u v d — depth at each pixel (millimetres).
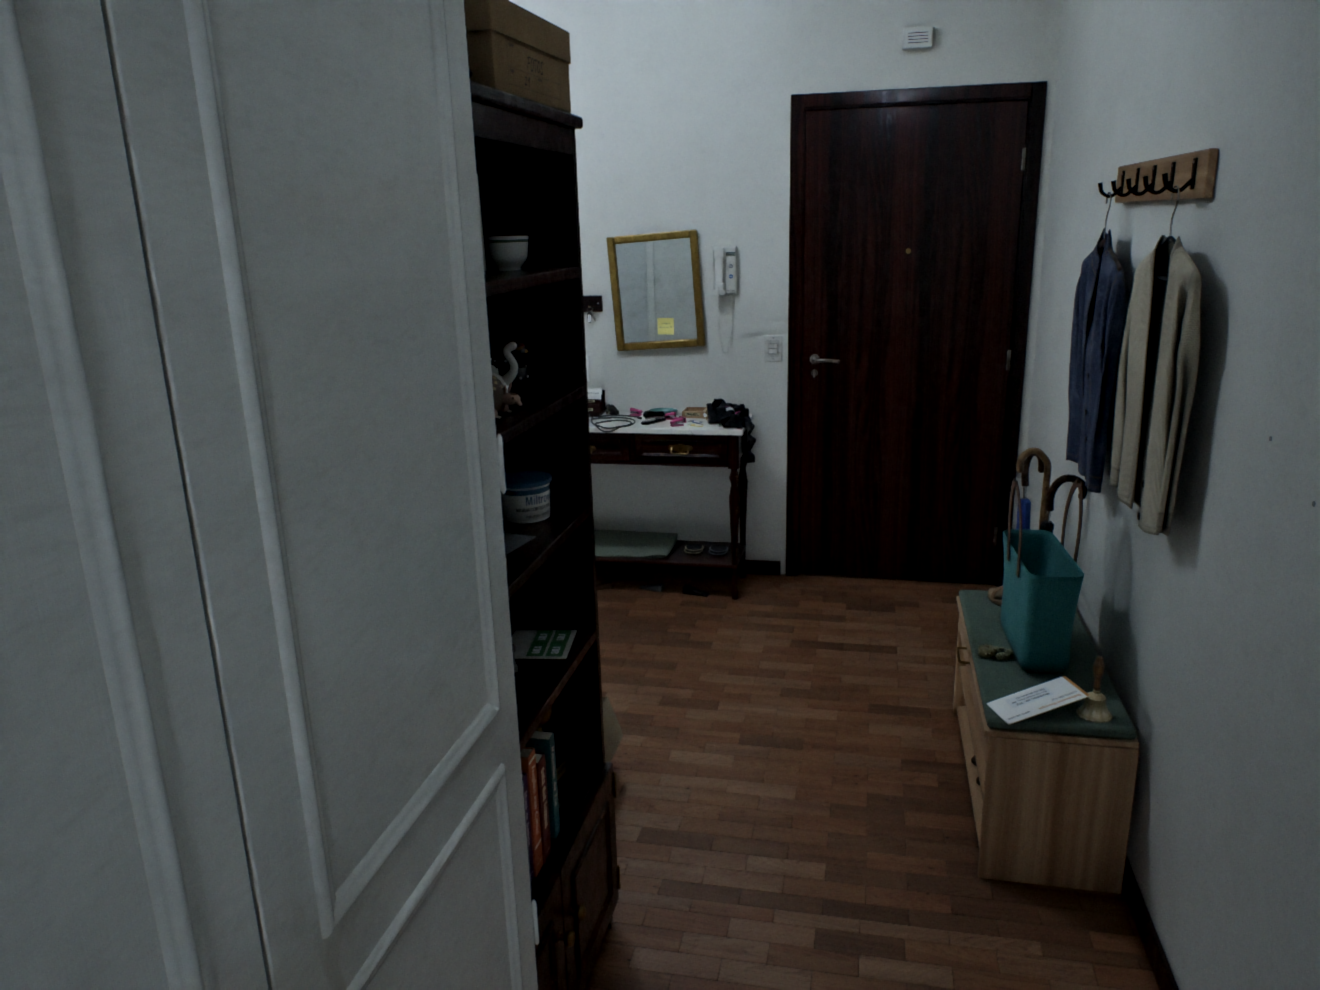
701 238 4304
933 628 4015
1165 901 2154
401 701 876
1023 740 2371
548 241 1918
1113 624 2684
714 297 4365
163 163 561
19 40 457
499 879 1134
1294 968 1517
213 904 628
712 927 2354
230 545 632
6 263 462
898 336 4245
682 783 2958
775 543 4630
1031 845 2445
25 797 483
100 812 531
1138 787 2391
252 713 661
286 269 682
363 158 779
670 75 4141
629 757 3110
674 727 3286
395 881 876
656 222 4327
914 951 2260
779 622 4114
